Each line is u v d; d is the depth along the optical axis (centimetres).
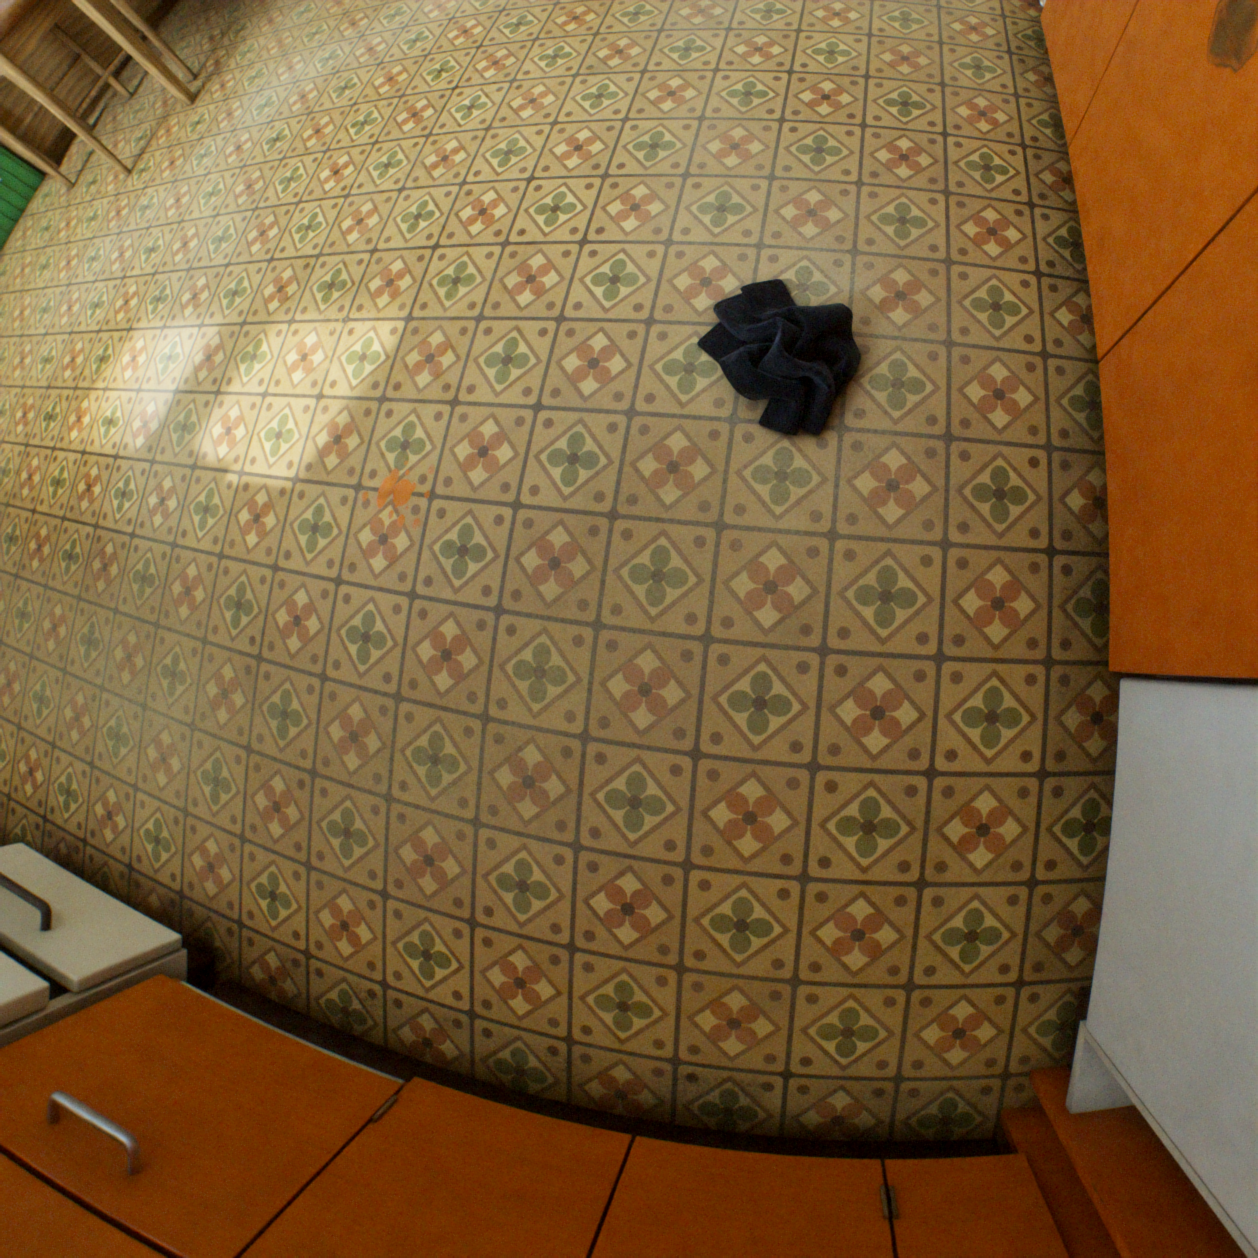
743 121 98.2
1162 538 55.8
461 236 91.3
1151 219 59.5
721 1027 60.6
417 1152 37.2
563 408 82.7
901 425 82.7
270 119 103.4
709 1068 58.7
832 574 77.1
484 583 75.8
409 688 71.4
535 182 94.4
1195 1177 28.8
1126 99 63.7
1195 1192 34.6
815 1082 58.5
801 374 77.9
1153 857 49.1
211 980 55.4
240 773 66.1
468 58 105.6
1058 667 74.1
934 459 81.4
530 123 98.7
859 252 90.3
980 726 72.1
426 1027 57.9
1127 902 51.5
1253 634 40.0
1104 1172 39.4
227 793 65.0
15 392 83.5
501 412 82.5
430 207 93.4
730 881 66.3
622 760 70.2
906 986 62.6
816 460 81.1
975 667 74.1
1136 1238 30.9
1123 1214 33.7
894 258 90.1
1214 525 47.0
